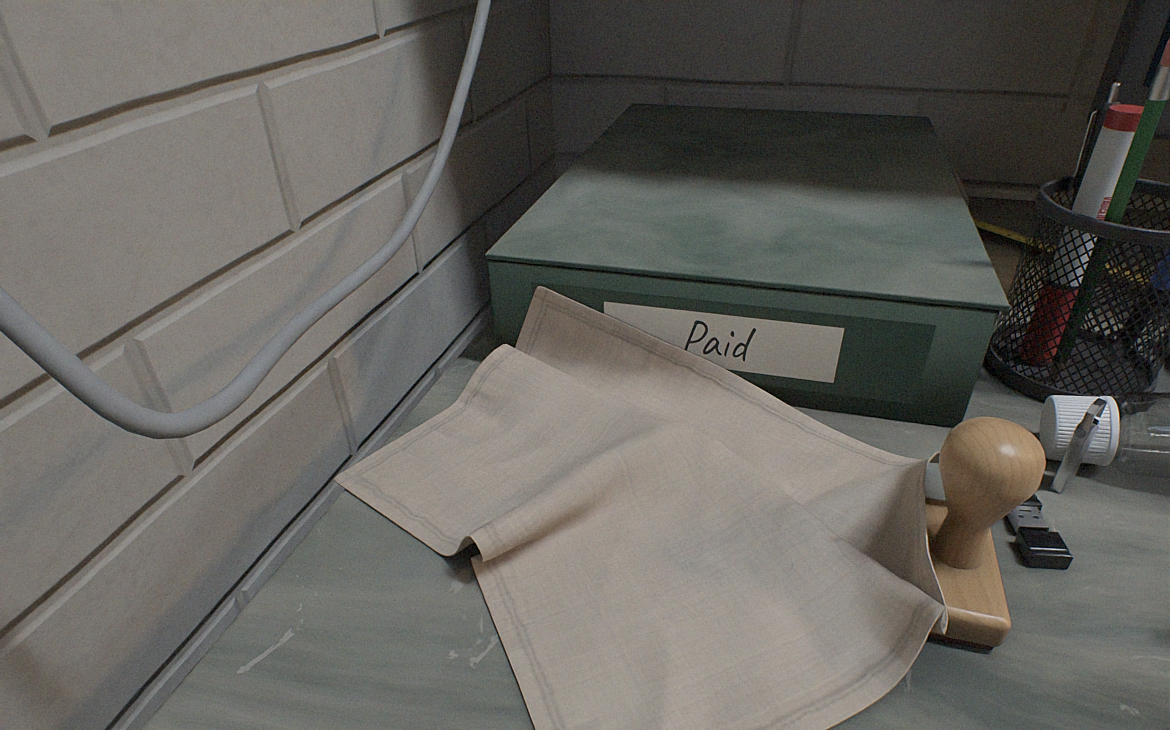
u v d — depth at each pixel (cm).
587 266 36.9
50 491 26.7
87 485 28.1
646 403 38.5
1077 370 36.5
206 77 30.7
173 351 31.2
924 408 36.2
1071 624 26.6
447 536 30.7
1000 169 62.9
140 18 27.4
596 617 27.1
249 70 32.9
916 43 59.6
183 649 34.3
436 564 29.5
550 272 37.7
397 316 48.6
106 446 28.7
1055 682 24.6
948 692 24.4
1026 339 39.9
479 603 27.9
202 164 31.2
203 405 20.2
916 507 27.0
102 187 26.9
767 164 50.0
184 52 29.5
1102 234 33.1
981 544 26.1
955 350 34.1
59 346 17.1
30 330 16.6
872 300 33.9
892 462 33.8
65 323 26.3
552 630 26.6
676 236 39.6
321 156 38.7
